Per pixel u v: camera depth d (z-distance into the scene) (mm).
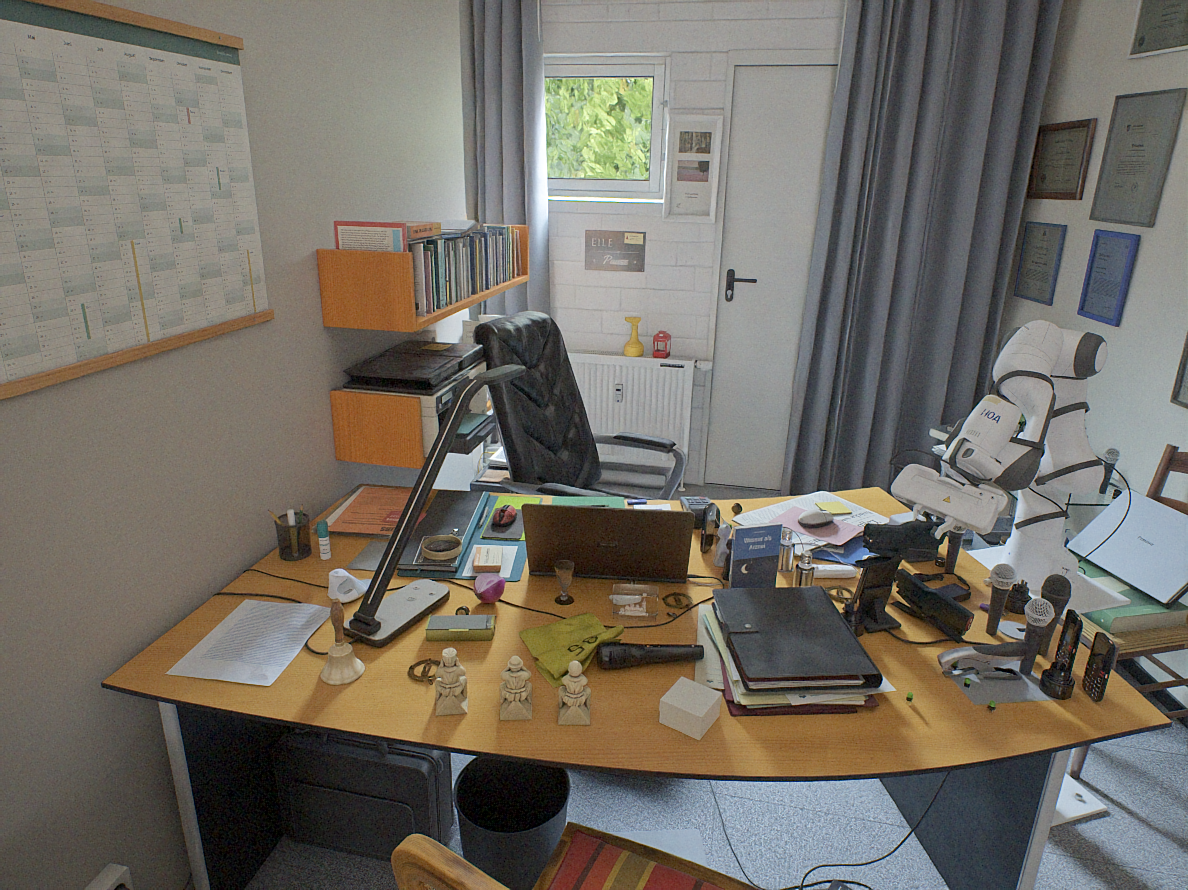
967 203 3463
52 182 1305
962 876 1874
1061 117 3279
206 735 1699
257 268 1855
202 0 1607
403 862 976
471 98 3813
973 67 3336
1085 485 1882
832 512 2199
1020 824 1660
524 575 1887
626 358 4091
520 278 2998
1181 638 2205
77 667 1449
